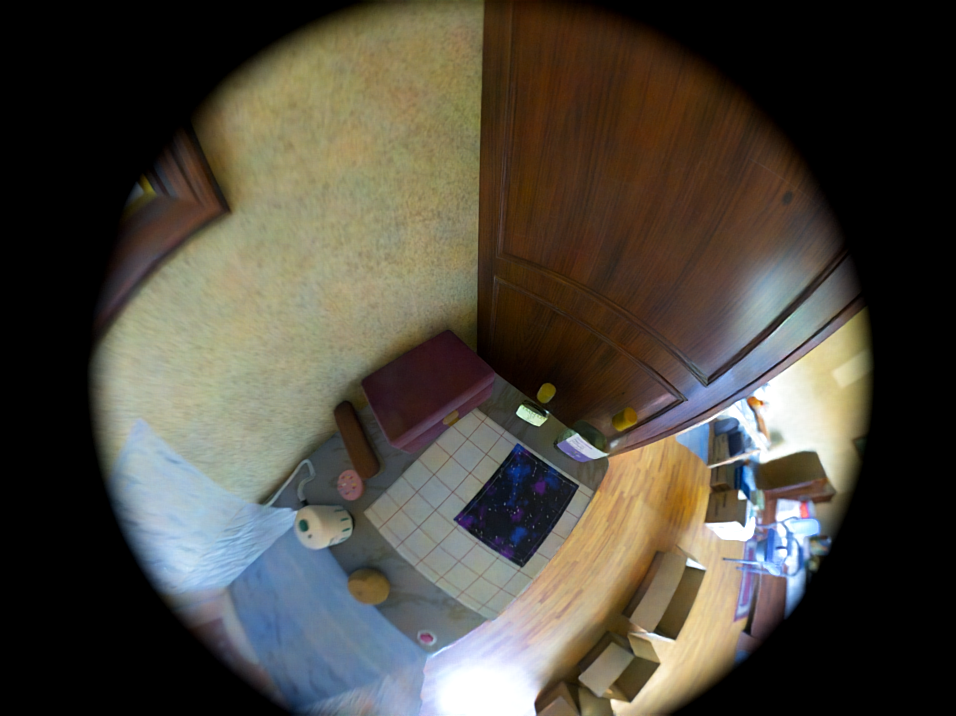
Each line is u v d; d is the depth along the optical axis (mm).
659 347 188
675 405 200
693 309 122
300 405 224
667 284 135
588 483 260
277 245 93
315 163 62
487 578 171
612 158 80
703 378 143
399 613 114
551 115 70
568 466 282
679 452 977
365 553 176
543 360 401
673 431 222
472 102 84
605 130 57
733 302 73
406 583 155
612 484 930
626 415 157
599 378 312
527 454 294
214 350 72
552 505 241
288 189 62
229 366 96
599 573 566
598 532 748
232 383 105
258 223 60
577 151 96
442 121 98
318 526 127
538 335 365
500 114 91
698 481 772
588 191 130
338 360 255
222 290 60
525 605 498
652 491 841
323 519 141
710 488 687
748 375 79
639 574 477
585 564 628
